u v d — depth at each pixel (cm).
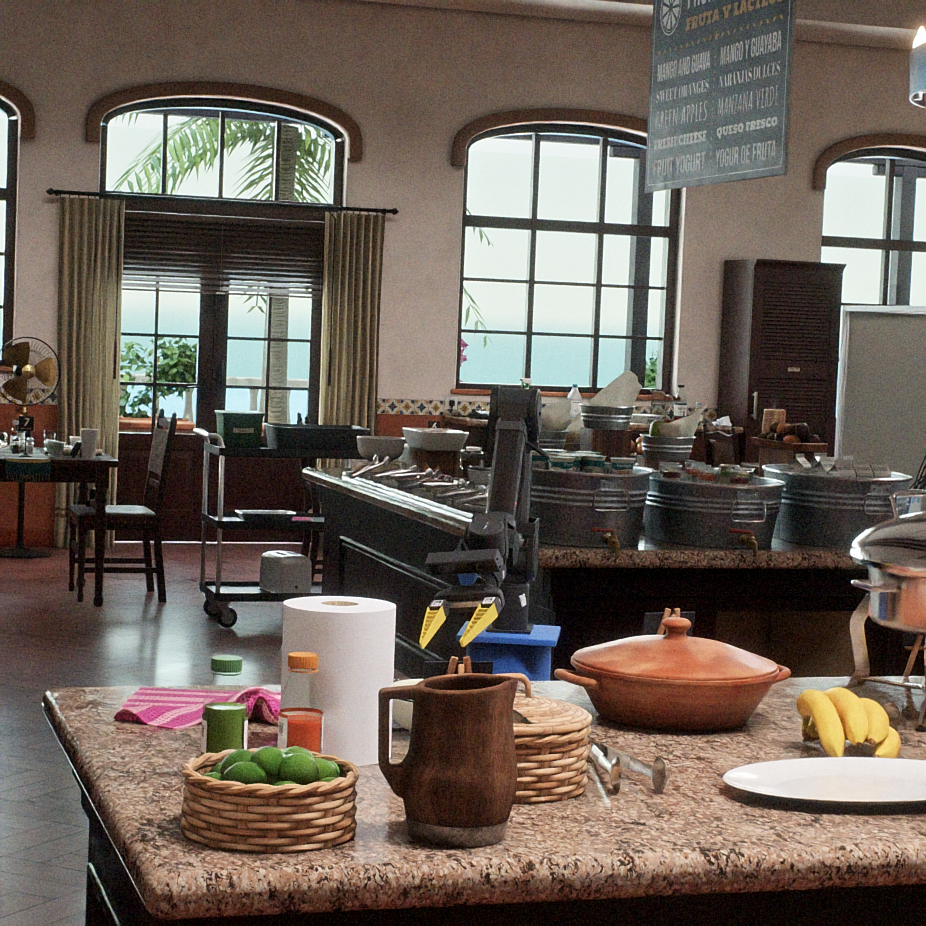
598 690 299.9
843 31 1377.4
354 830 228.6
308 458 1085.1
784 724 306.0
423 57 1347.4
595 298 1409.8
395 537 697.1
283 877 213.4
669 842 231.9
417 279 1357.6
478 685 233.7
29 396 1288.2
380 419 1357.3
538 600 556.9
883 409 823.9
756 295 1376.2
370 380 1345.9
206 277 1320.0
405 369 1359.8
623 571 549.6
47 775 659.4
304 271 1338.2
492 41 1360.5
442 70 1351.9
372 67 1337.8
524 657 360.5
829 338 1395.4
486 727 225.2
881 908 239.2
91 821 298.0
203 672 862.2
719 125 656.5
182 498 1346.1
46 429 1293.2
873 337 820.3
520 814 242.4
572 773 251.3
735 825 241.3
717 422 1390.6
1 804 618.3
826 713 279.6
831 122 1438.0
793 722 307.9
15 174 1286.5
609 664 297.8
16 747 699.6
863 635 326.3
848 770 270.7
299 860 217.7
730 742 290.7
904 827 243.7
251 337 1352.1
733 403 1400.7
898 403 825.6
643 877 225.0
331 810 223.1
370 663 264.9
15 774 658.9
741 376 1389.3
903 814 250.5
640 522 558.6
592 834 234.2
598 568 547.4
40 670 851.1
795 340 1388.8
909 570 305.5
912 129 1457.1
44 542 1297.0
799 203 1435.4
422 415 1365.6
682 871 226.4
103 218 1288.0
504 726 227.1
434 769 224.9
